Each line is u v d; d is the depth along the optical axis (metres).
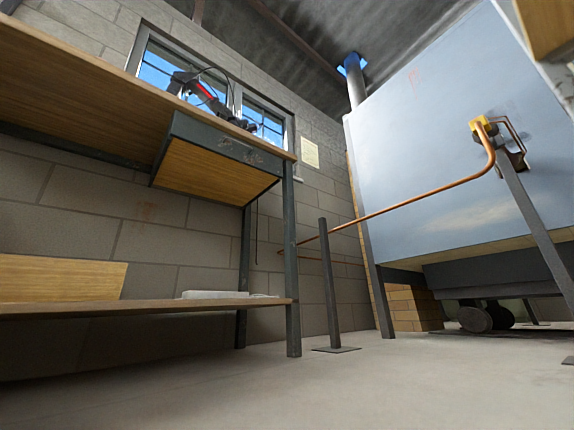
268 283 1.384
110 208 1.031
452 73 1.242
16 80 0.735
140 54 1.434
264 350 0.991
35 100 0.800
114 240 1.000
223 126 0.923
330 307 0.963
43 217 0.896
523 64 1.015
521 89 1.000
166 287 1.054
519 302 2.172
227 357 0.879
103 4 1.359
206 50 1.749
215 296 0.857
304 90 3.100
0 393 0.582
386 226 1.330
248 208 1.392
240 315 1.141
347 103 3.327
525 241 0.984
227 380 0.560
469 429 0.292
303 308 1.482
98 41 1.266
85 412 0.421
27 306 0.474
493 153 0.674
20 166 0.908
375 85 3.137
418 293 1.630
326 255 1.050
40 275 0.549
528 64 1.002
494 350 0.810
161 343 0.978
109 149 1.026
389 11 2.425
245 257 1.265
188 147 0.863
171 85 1.117
